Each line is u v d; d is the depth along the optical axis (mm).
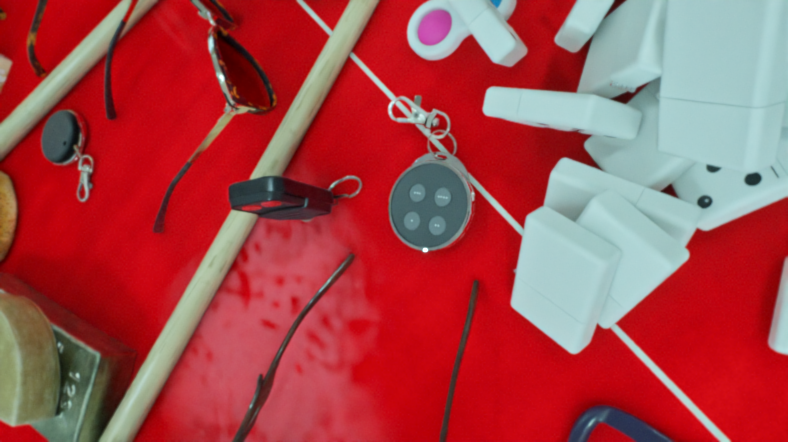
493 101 224
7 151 470
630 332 221
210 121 359
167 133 379
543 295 215
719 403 204
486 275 254
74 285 409
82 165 423
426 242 258
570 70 247
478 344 251
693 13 163
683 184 204
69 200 426
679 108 177
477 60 270
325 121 312
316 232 305
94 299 395
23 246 449
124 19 355
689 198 201
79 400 337
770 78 149
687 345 211
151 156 384
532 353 239
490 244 255
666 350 214
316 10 326
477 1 225
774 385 197
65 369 348
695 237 214
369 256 286
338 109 308
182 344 332
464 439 249
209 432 325
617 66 199
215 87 361
